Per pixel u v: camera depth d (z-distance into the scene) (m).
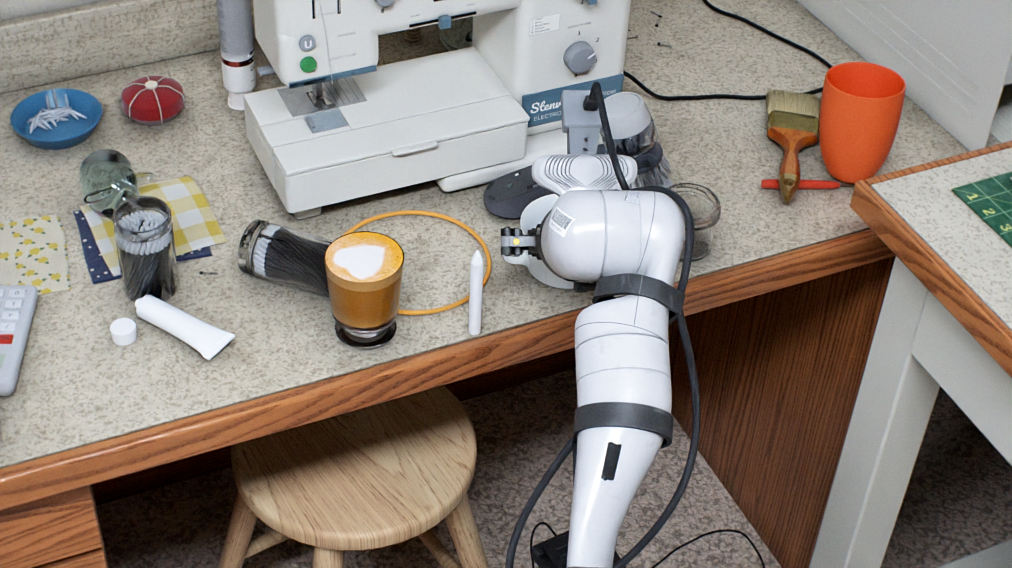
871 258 1.701
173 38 1.866
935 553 2.322
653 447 1.116
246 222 1.656
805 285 2.030
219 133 1.774
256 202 1.682
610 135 1.282
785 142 1.770
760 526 2.322
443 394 1.908
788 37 1.980
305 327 1.537
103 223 1.642
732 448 2.346
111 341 1.511
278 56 1.547
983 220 1.484
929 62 1.831
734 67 1.921
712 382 2.355
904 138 1.823
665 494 2.391
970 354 1.475
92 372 1.477
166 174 1.713
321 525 1.745
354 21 1.543
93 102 1.780
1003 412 1.448
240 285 1.580
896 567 2.299
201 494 2.352
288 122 1.651
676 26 1.988
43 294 1.557
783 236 1.675
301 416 1.480
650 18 1.999
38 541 1.483
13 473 1.378
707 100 1.864
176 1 1.836
